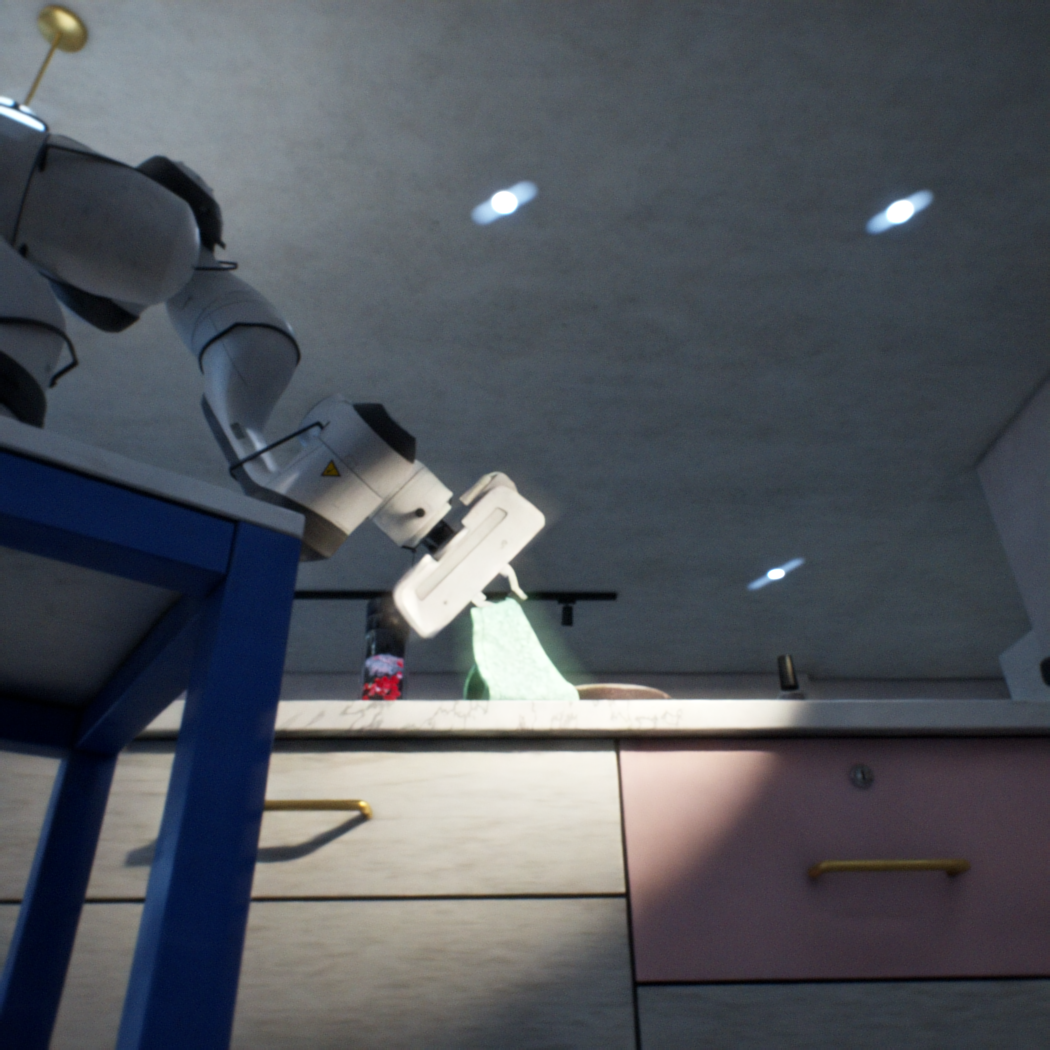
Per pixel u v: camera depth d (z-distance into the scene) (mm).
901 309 2737
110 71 2047
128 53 2012
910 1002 737
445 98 2117
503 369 2943
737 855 795
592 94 2115
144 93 2095
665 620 4632
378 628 1206
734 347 2870
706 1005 730
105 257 692
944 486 3589
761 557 4069
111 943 736
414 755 832
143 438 3231
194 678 441
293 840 787
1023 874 796
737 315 2748
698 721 840
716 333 2814
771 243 2508
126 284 714
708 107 2148
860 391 3070
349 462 871
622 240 2490
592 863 787
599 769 832
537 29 1980
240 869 389
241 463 921
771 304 2710
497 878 776
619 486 3550
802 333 2820
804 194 2368
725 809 817
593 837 799
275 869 773
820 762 845
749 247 2519
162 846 395
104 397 3032
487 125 2180
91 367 2903
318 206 2376
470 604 4434
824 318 2765
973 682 5407
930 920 772
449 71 2060
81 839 662
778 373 2982
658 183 2331
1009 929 771
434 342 2828
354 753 831
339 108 2135
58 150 673
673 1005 729
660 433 3255
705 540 3928
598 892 774
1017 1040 725
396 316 2728
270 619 452
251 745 416
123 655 618
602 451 3345
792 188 2352
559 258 2542
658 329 2794
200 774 396
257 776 412
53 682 658
